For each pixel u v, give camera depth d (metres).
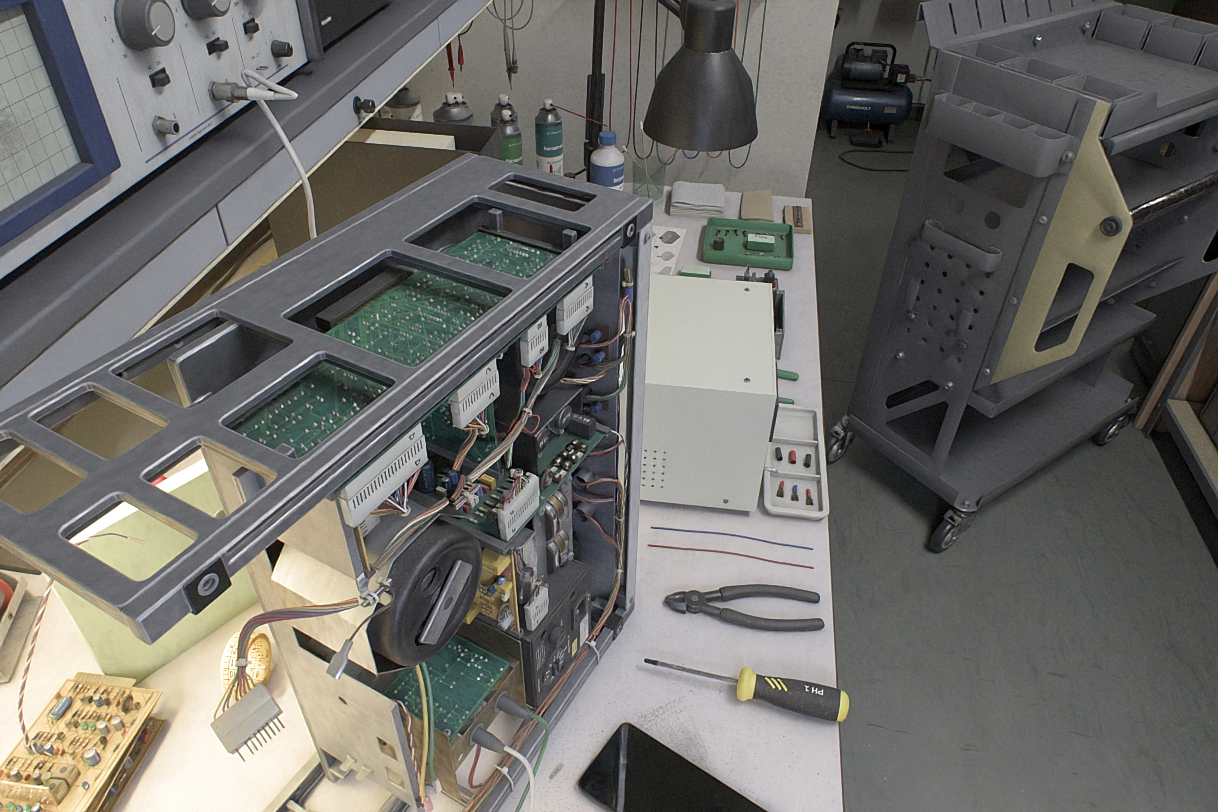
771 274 1.362
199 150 0.644
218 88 0.629
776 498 0.992
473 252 0.572
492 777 0.703
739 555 0.929
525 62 1.948
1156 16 1.856
